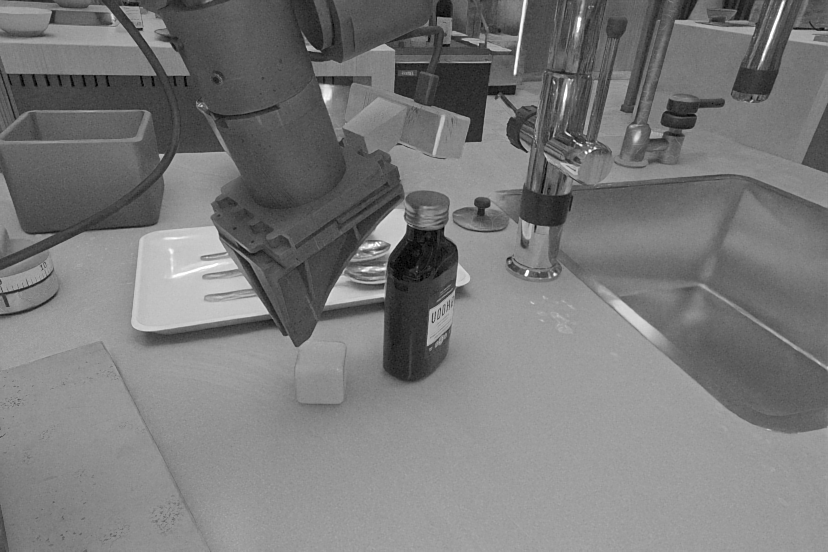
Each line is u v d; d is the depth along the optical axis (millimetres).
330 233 316
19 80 1805
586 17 462
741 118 2821
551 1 6171
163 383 416
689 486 357
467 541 315
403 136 341
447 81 2202
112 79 1875
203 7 234
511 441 382
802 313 828
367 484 345
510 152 968
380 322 498
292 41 260
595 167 478
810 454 387
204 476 345
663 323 884
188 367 433
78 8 2302
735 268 928
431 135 325
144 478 326
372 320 500
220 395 407
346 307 506
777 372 790
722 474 367
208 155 873
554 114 501
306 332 366
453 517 328
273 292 312
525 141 551
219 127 281
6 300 472
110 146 589
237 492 336
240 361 442
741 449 387
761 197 870
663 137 939
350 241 347
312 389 417
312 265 341
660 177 886
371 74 1834
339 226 322
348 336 477
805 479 368
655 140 927
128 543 291
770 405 729
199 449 363
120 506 310
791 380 776
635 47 6739
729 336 861
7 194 702
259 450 364
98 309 495
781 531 333
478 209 696
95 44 1582
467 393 422
